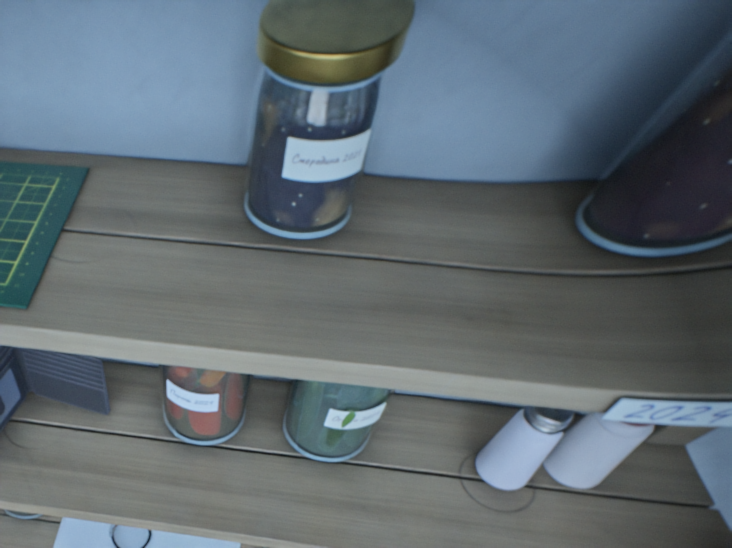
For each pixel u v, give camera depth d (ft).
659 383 1.155
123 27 1.402
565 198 1.487
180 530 1.991
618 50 1.363
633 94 1.414
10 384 2.137
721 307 1.252
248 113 1.507
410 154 1.526
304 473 2.074
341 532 1.943
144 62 1.450
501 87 1.396
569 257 1.369
